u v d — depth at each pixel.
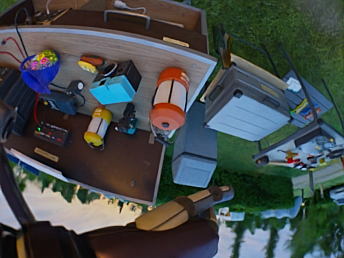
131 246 0.055
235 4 0.705
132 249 0.054
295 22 0.642
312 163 0.775
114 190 0.578
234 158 2.894
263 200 3.128
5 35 0.283
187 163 1.297
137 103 0.557
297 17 0.610
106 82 0.354
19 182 7.957
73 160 0.588
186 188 2.917
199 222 0.081
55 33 0.309
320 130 0.468
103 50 0.362
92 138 0.553
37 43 0.335
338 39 0.547
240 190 3.143
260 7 0.666
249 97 0.546
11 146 0.512
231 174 3.339
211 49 1.045
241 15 0.740
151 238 0.063
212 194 0.106
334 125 1.355
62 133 0.589
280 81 0.644
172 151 3.000
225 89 0.639
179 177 1.324
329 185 5.349
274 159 0.871
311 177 3.022
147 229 0.070
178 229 0.073
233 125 0.731
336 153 0.602
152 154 0.690
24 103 0.512
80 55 0.381
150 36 0.357
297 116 1.038
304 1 0.494
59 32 0.307
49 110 0.656
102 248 0.050
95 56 0.372
